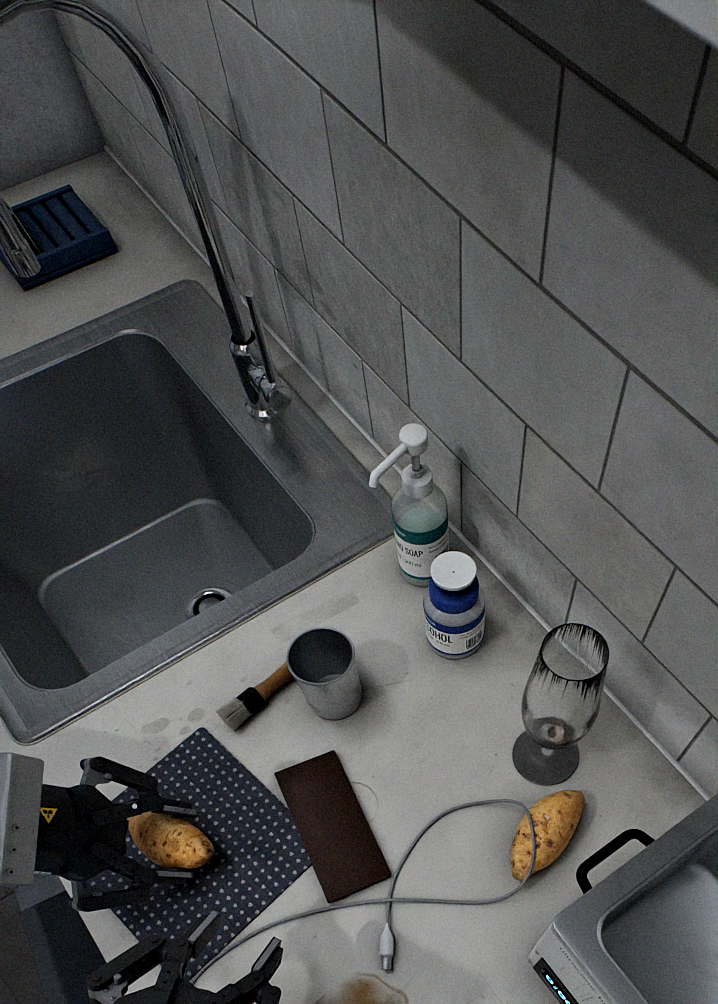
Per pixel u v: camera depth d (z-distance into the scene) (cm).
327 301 69.2
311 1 46.8
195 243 90.8
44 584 103.6
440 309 54.2
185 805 58.6
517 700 68.1
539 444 53.6
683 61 30.0
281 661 69.7
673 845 42.3
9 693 68.3
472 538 73.3
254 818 63.6
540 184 39.6
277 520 87.9
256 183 67.6
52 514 97.6
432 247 50.7
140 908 60.7
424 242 51.1
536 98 36.8
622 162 34.8
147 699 68.3
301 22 48.9
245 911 60.6
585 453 49.7
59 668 86.5
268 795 64.4
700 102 30.3
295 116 55.9
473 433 60.7
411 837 63.1
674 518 46.0
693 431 40.4
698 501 43.3
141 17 67.9
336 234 60.6
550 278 42.8
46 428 89.0
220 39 58.6
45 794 46.6
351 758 65.9
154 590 103.4
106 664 98.9
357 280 62.1
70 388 87.3
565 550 59.5
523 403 52.3
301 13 48.3
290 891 61.4
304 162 58.5
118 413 92.8
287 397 75.7
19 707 67.7
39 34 86.5
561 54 34.5
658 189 34.0
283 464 78.6
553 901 61.0
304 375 83.8
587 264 39.9
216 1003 42.4
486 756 65.9
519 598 71.9
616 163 35.1
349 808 63.3
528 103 37.4
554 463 53.4
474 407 58.1
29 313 87.3
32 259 57.9
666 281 36.3
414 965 59.1
